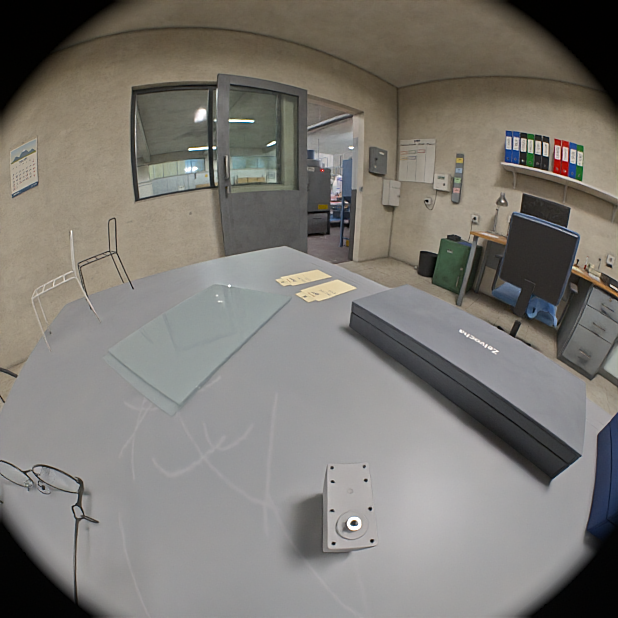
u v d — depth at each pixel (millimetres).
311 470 125
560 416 93
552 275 742
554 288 748
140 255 1515
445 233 2447
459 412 156
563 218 1034
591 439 85
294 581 63
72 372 174
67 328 256
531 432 101
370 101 1949
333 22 845
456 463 118
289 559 75
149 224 1457
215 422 154
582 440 69
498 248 1867
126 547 57
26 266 842
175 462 120
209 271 466
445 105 1666
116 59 528
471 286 2299
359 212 2700
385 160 2413
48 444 91
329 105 1878
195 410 162
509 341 181
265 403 174
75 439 109
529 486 83
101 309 316
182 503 95
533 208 1256
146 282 426
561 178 934
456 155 1902
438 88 1593
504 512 76
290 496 109
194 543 75
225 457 130
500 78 947
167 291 376
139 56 631
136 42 517
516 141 1131
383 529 88
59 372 169
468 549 64
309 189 4183
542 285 812
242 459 130
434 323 213
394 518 93
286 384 193
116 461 107
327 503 73
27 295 913
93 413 137
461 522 81
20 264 792
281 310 310
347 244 3868
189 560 65
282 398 179
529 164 1141
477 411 144
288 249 620
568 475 73
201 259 1861
